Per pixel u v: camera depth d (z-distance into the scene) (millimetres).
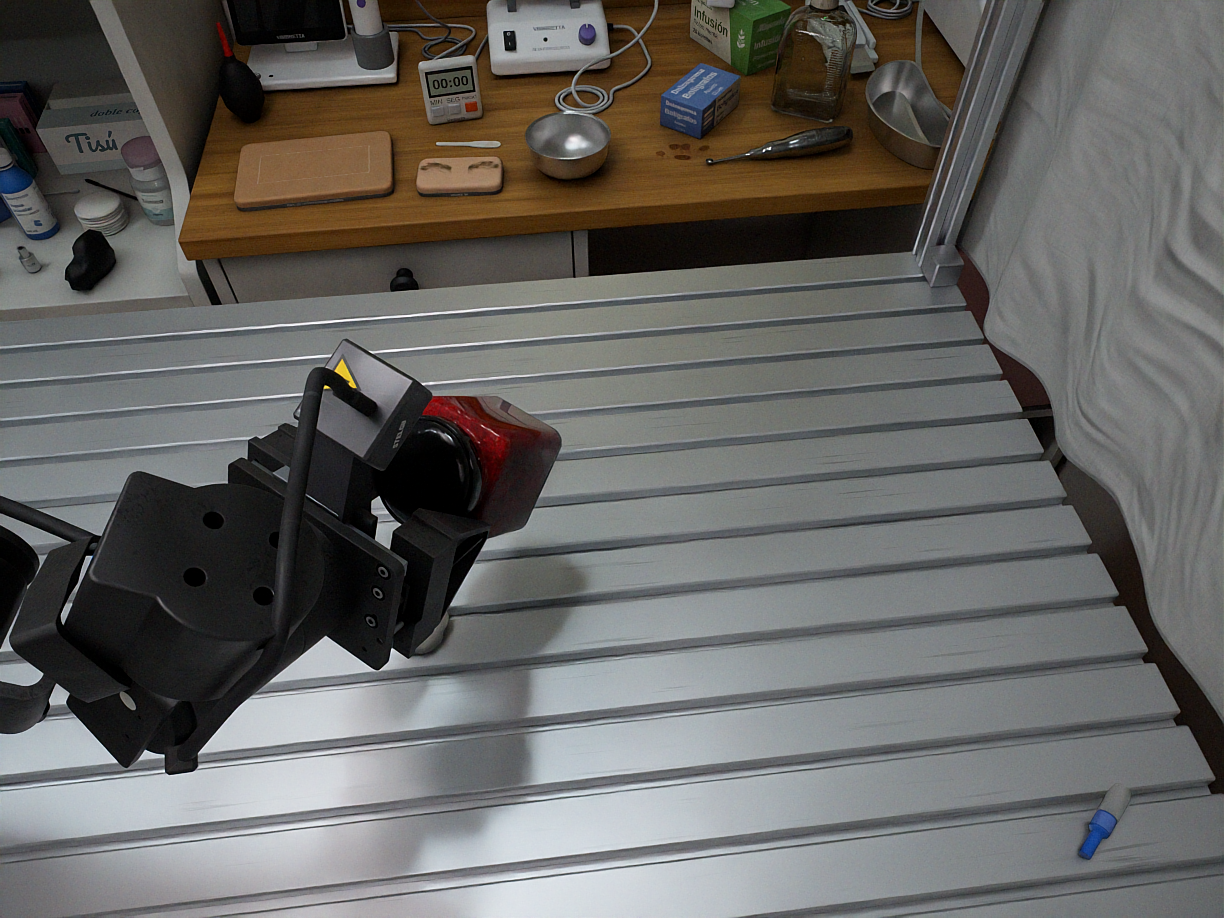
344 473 400
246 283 1099
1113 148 644
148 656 309
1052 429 1592
